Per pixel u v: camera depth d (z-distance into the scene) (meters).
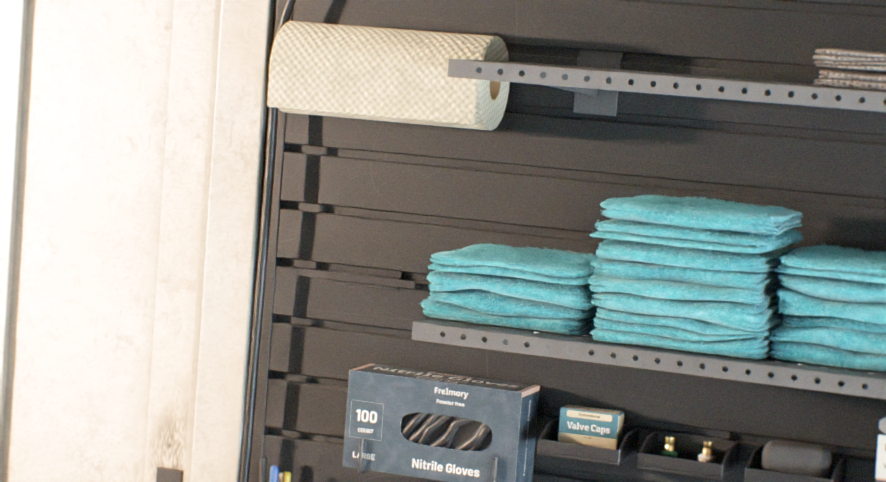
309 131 2.870
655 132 2.709
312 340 2.887
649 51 2.706
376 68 2.682
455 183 2.804
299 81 2.717
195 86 3.104
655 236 2.427
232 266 2.919
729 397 2.698
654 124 2.723
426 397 2.748
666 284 2.418
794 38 2.643
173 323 3.139
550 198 2.761
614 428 2.696
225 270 2.923
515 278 2.512
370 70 2.684
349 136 2.851
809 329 2.382
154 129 3.146
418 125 2.817
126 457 3.195
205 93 3.099
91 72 3.176
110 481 3.206
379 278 2.820
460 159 2.801
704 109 2.686
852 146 2.627
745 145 2.671
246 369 2.925
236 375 2.927
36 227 3.223
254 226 2.905
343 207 2.875
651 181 2.729
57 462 3.235
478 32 2.781
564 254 2.609
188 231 3.122
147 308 3.168
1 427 3.257
